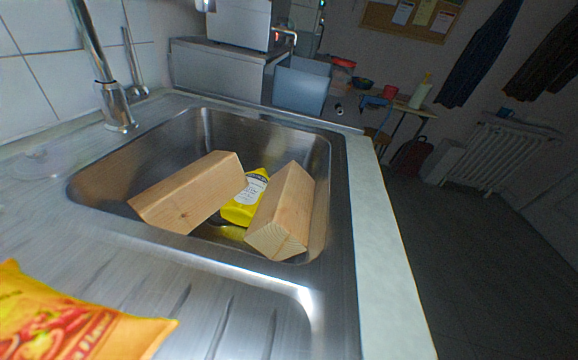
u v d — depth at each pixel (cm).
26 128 33.0
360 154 47.1
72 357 11.4
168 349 16.7
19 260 19.8
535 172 193.6
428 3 145.7
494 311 118.4
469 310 116.4
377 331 19.8
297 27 119.7
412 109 146.4
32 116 33.3
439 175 205.9
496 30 143.4
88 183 30.5
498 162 187.5
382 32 160.4
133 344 13.5
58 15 33.3
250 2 49.9
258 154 57.9
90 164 30.5
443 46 159.1
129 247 22.4
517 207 199.6
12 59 29.6
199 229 44.6
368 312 21.0
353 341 18.5
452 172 202.1
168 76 61.7
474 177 201.2
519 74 156.8
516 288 132.8
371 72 179.1
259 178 52.7
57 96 35.9
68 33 35.1
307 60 72.6
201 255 22.5
